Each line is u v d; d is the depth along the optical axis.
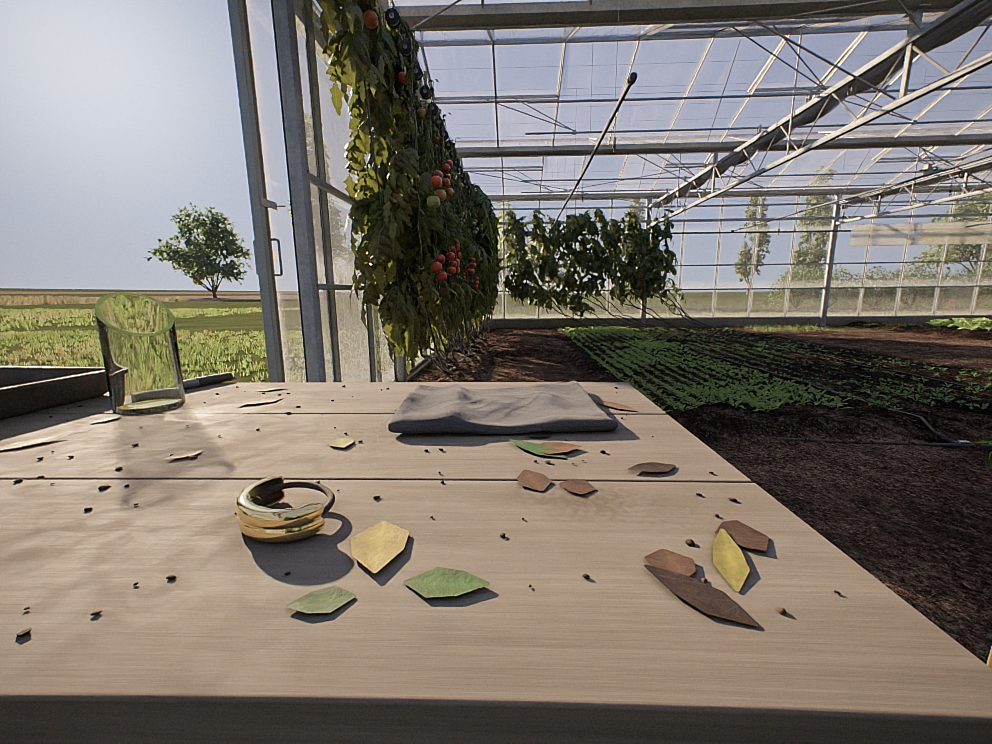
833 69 5.183
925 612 1.260
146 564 0.218
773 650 0.163
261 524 0.231
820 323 9.877
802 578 0.204
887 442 2.603
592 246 9.355
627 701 0.143
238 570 0.212
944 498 1.936
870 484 2.074
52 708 0.148
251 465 0.343
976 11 2.923
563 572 0.208
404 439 0.400
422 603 0.188
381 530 0.245
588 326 9.869
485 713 0.144
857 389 3.657
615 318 10.063
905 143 6.282
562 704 0.143
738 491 0.291
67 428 0.444
